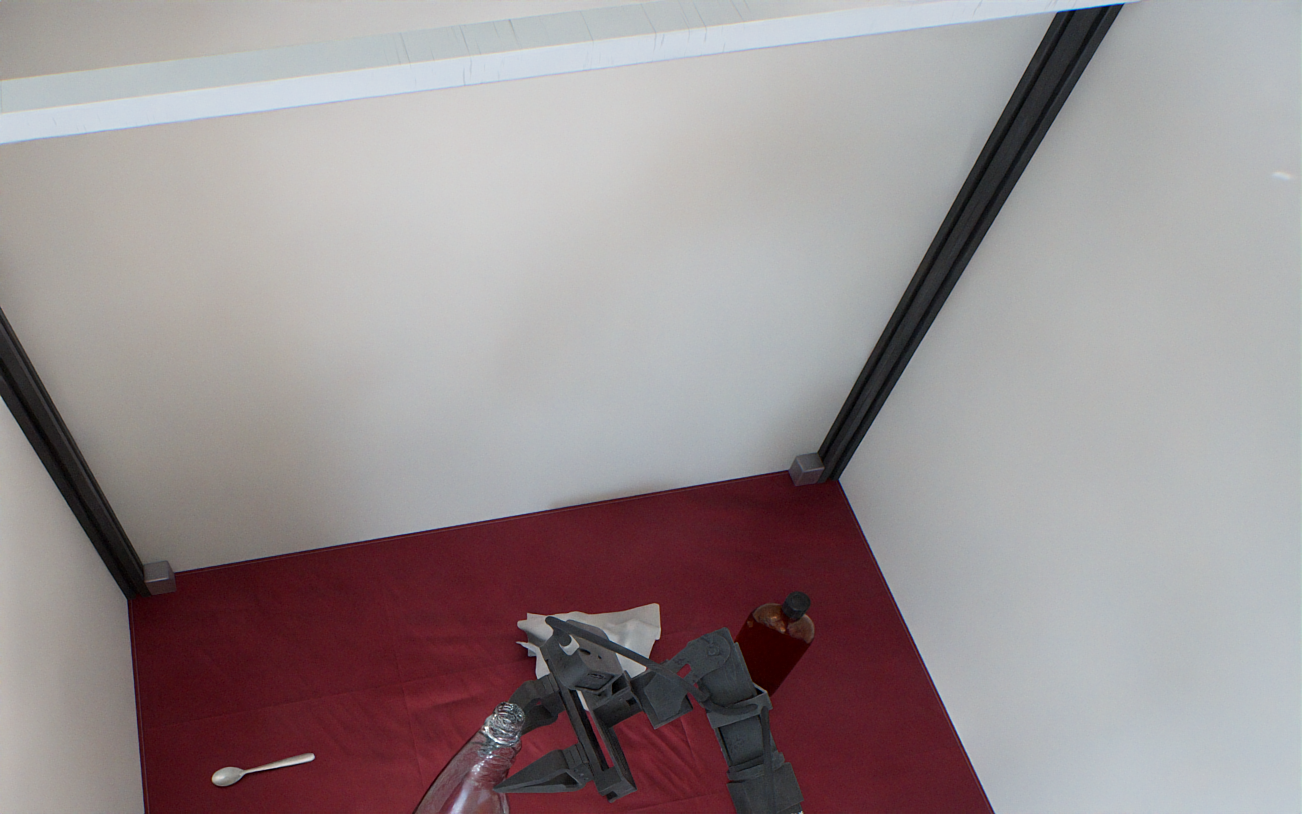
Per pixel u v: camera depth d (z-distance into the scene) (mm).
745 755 662
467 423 1197
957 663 1234
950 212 1037
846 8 541
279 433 1145
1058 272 951
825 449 1390
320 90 520
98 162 802
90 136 781
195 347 1001
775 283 1087
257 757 1244
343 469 1230
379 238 925
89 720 1053
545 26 532
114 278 906
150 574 1316
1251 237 756
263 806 1216
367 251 936
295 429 1144
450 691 1285
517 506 1385
